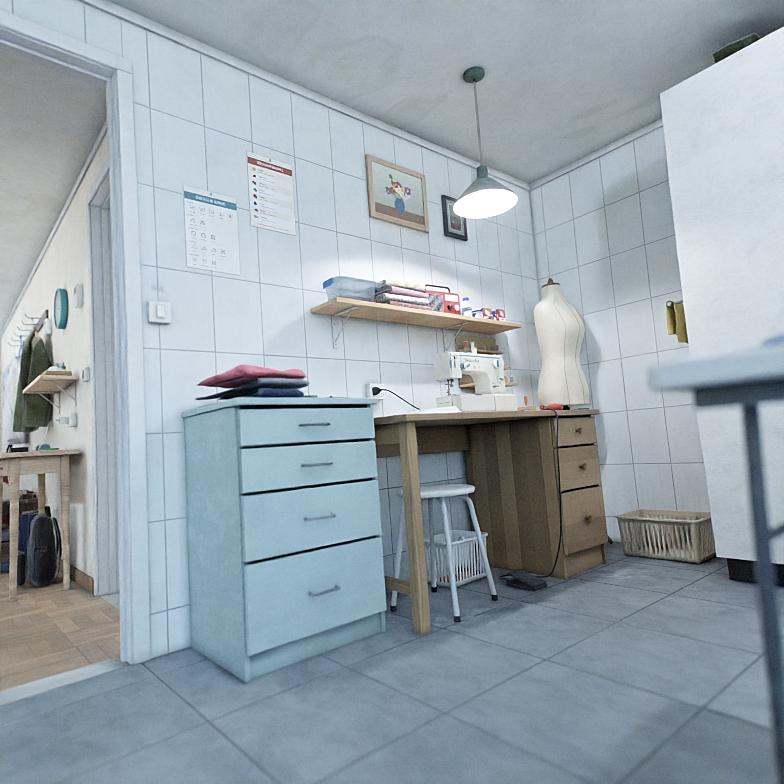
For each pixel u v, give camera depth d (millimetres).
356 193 2635
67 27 1888
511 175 3459
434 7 2096
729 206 2196
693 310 2292
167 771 1156
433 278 2915
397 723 1273
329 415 1830
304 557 1707
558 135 3043
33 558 3057
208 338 2069
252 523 1610
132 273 1908
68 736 1343
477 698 1367
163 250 2000
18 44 1827
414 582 1863
